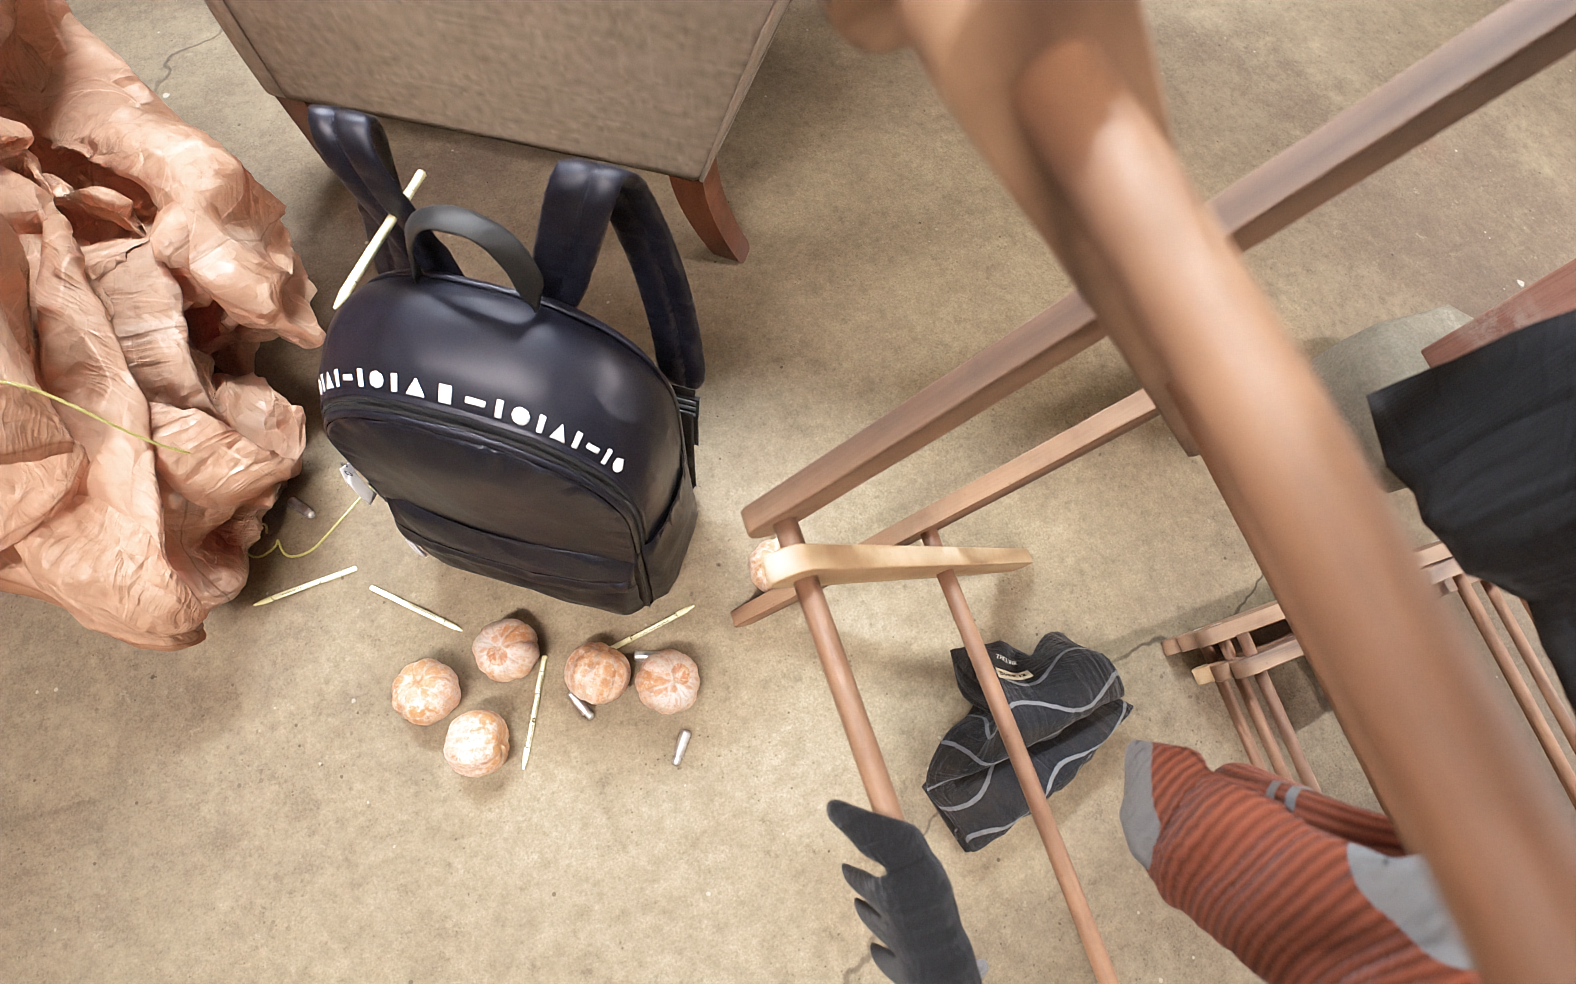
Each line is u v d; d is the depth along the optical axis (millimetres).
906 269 1017
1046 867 762
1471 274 1100
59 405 615
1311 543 86
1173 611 871
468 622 813
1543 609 302
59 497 592
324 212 990
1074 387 970
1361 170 270
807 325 975
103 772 729
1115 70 110
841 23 139
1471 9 1351
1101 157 103
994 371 357
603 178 433
